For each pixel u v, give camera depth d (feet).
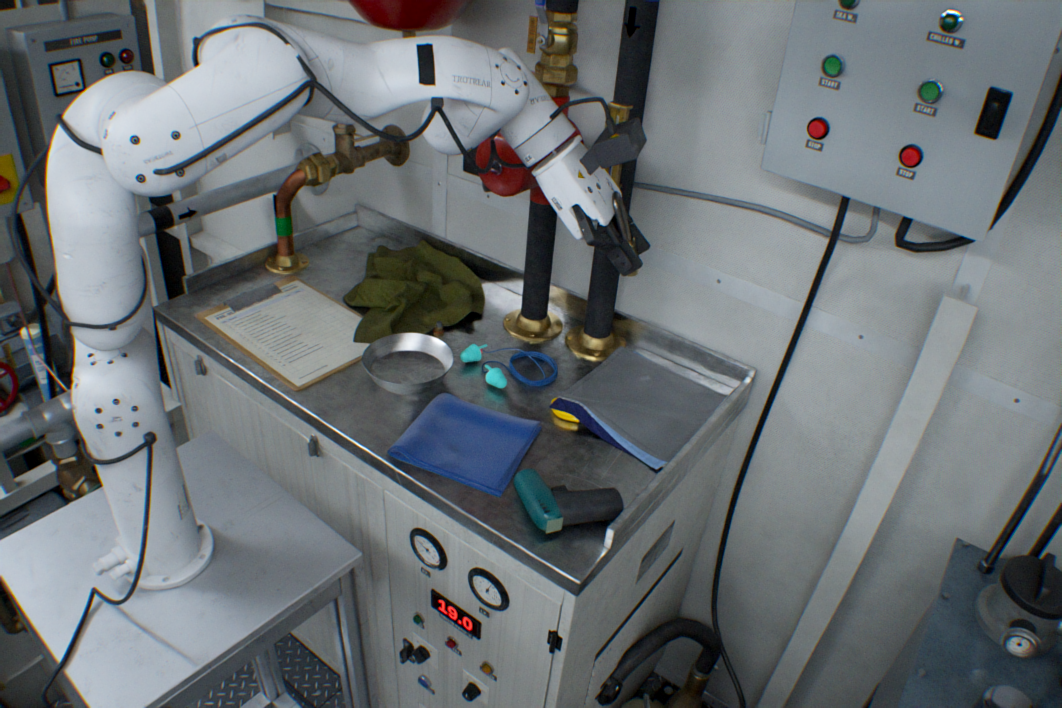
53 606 2.743
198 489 3.381
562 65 3.694
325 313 4.527
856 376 3.811
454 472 3.443
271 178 5.476
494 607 3.487
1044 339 3.142
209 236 7.227
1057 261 2.982
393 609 4.210
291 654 5.721
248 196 5.349
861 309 3.649
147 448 2.532
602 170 3.094
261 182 5.412
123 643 2.652
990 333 3.289
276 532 3.214
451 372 4.142
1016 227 3.037
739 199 3.815
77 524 3.115
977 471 3.588
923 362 3.315
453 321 4.533
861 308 3.647
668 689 5.532
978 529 3.702
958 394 3.501
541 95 2.853
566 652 3.344
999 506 3.581
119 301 2.280
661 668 5.778
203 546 3.061
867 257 3.522
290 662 5.658
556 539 3.175
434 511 3.486
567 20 3.569
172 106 1.890
